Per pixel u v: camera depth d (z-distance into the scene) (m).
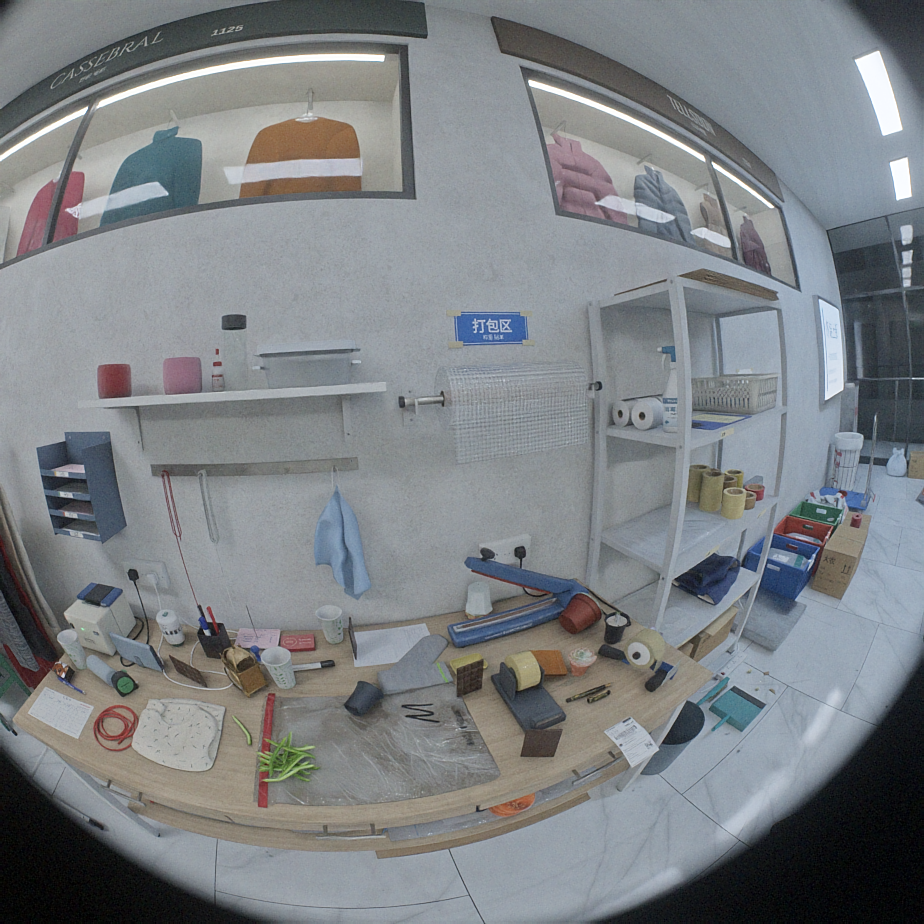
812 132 1.079
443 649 0.831
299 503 0.944
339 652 0.815
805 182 1.749
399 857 0.338
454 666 0.752
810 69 0.559
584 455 1.165
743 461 1.473
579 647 0.754
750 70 0.910
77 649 0.413
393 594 1.003
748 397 0.960
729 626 1.002
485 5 1.043
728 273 1.443
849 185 1.342
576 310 1.160
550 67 1.188
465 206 1.068
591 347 1.174
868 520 0.968
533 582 0.909
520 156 1.123
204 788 0.237
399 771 0.400
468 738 0.492
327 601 0.953
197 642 0.732
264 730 0.465
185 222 0.857
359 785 0.353
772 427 1.588
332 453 0.969
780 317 0.980
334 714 0.563
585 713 0.504
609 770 0.539
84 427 0.764
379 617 0.990
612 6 0.892
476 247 1.075
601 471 1.126
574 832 0.364
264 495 0.920
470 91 1.083
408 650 0.836
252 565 0.901
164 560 0.825
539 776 0.352
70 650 0.389
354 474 0.983
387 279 1.009
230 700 0.538
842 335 2.396
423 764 0.420
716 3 0.571
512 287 1.102
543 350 1.125
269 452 0.926
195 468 0.865
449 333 1.051
